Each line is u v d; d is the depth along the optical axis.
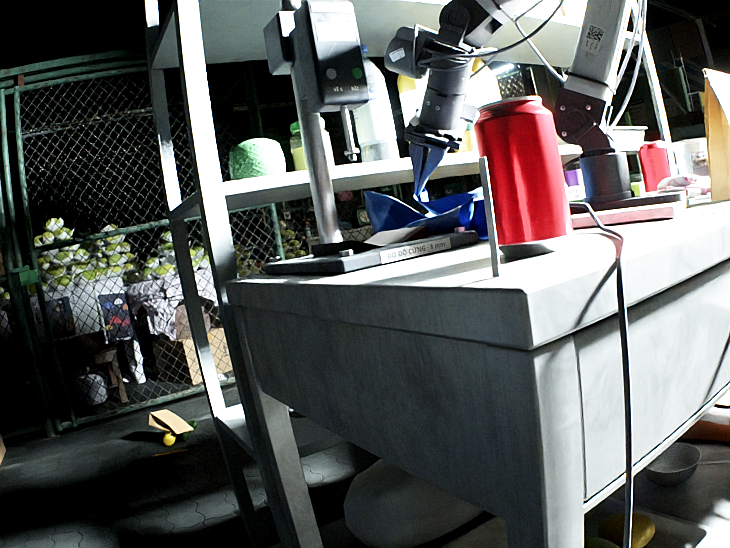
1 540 1.485
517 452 0.311
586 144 0.608
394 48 0.723
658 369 0.364
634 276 0.330
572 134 0.615
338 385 0.532
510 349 0.302
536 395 0.291
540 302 0.283
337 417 0.554
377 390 0.463
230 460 1.188
